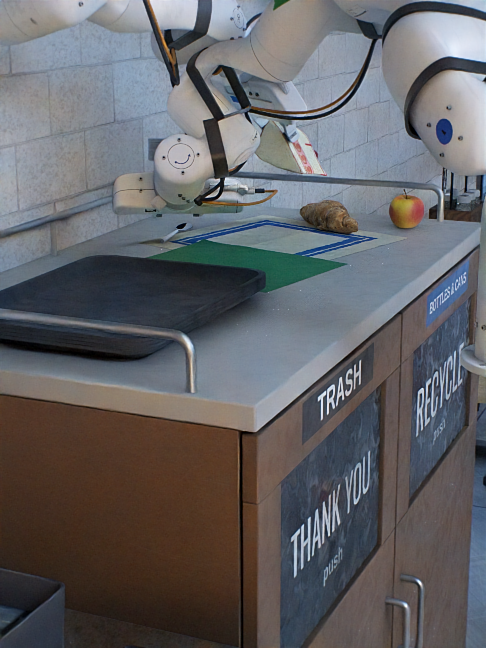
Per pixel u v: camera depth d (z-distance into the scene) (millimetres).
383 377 1653
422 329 1818
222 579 1308
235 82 1727
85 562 1377
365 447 1629
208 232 2077
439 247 1961
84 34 1993
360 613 1670
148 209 1826
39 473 1371
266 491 1289
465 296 2059
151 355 1405
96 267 1747
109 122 2097
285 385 1311
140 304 1560
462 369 2122
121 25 1618
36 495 1381
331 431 1470
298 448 1367
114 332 1297
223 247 1958
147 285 1657
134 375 1334
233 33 1699
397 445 1764
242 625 1324
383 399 1676
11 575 1120
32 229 1912
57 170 1961
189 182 1685
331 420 1466
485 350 1336
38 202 1920
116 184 1834
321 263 1846
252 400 1254
